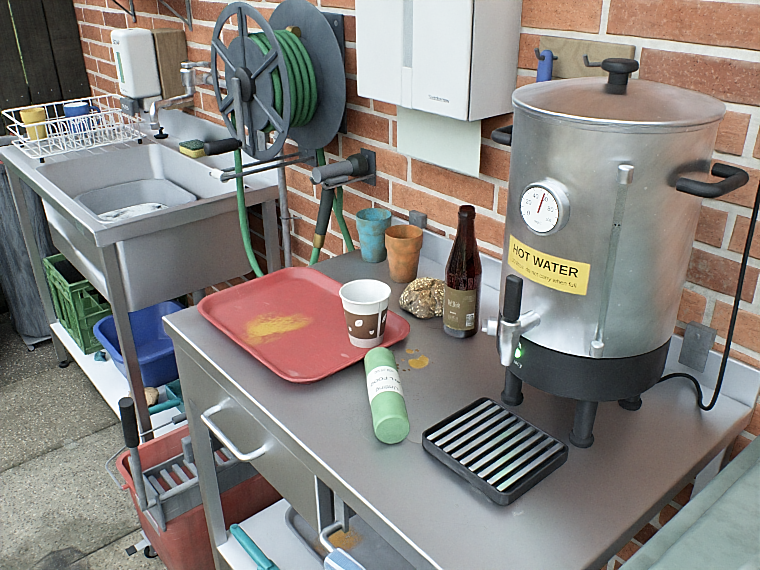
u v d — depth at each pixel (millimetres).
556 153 708
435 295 1184
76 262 1870
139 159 2169
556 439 852
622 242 717
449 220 1336
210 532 1432
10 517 1877
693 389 979
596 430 899
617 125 659
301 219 1777
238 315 1185
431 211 1369
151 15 2146
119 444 2160
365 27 1166
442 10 1017
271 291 1266
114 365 2219
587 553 716
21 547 1781
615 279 737
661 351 816
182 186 2124
